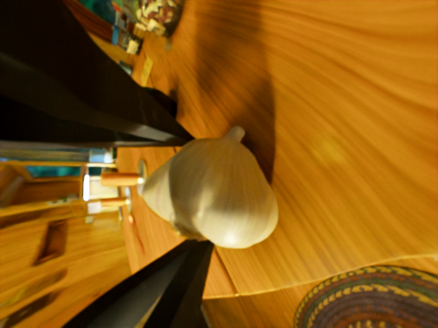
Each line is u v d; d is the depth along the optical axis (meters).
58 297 0.863
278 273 0.070
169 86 0.177
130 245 0.368
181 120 0.147
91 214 1.268
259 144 0.082
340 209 0.053
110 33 1.538
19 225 0.930
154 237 0.205
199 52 0.130
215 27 0.115
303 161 0.065
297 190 0.066
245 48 0.090
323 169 0.059
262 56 0.080
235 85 0.095
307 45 0.062
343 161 0.053
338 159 0.055
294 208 0.067
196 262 0.057
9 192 0.927
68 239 1.048
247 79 0.088
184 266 0.055
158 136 0.056
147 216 0.227
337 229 0.053
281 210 0.072
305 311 0.647
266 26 0.078
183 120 0.144
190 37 0.147
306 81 0.063
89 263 1.038
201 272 0.055
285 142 0.071
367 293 0.488
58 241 0.997
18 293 0.806
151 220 0.212
